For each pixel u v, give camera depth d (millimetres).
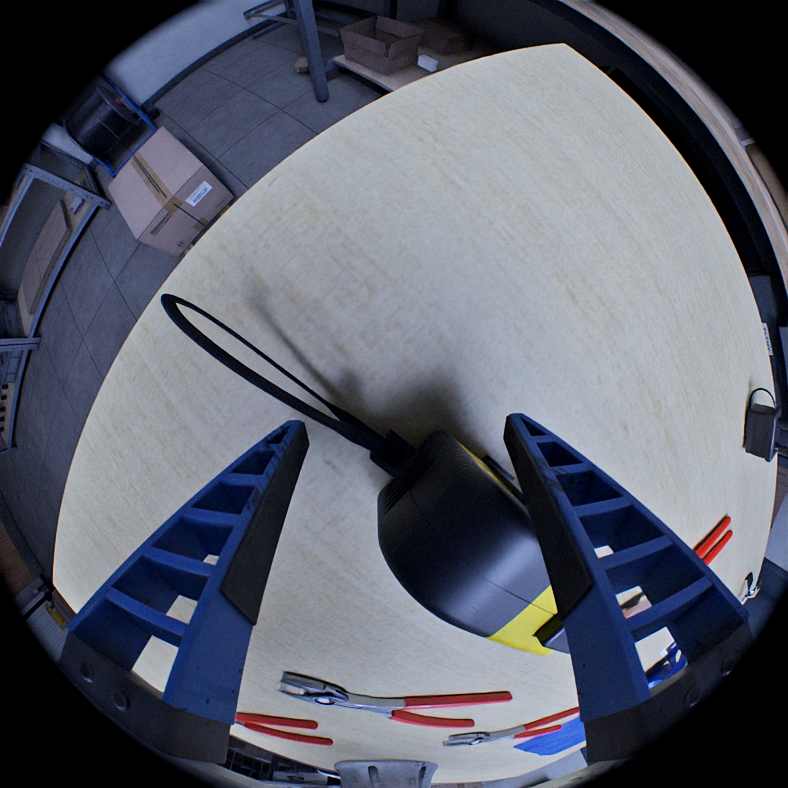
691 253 142
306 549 151
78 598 154
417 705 163
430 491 96
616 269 142
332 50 810
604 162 133
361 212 133
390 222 135
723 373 155
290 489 84
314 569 153
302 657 162
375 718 178
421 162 131
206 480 145
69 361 919
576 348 146
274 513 72
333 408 129
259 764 952
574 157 133
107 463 140
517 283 141
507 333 143
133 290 914
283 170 128
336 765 197
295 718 177
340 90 857
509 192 135
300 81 836
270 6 548
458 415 146
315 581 154
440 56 649
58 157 433
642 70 134
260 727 176
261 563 60
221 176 884
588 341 146
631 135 130
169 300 80
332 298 138
